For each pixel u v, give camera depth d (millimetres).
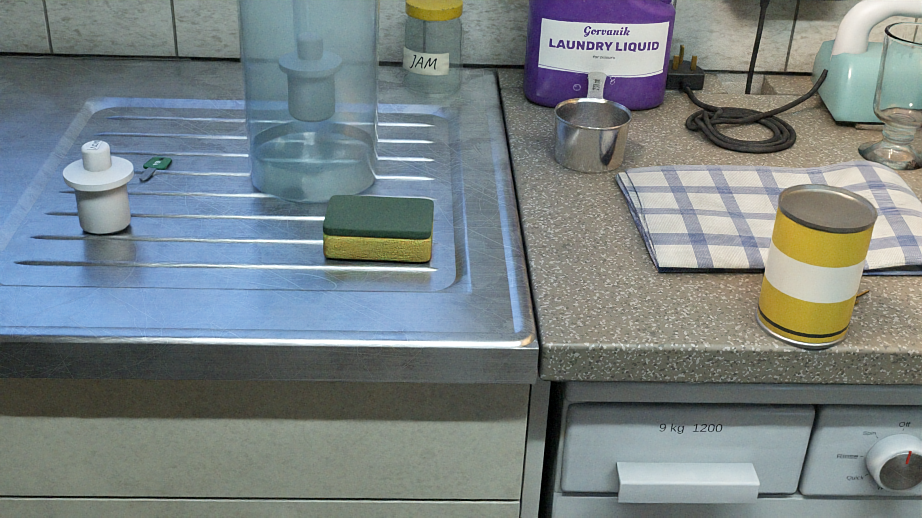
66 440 934
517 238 1015
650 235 999
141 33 1357
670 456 968
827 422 955
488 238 1016
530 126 1237
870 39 1391
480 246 1003
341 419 932
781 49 1394
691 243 989
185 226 1027
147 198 1072
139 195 1077
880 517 1018
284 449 946
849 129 1265
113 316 883
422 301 920
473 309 912
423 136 1222
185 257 979
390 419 933
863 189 1076
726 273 975
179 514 979
